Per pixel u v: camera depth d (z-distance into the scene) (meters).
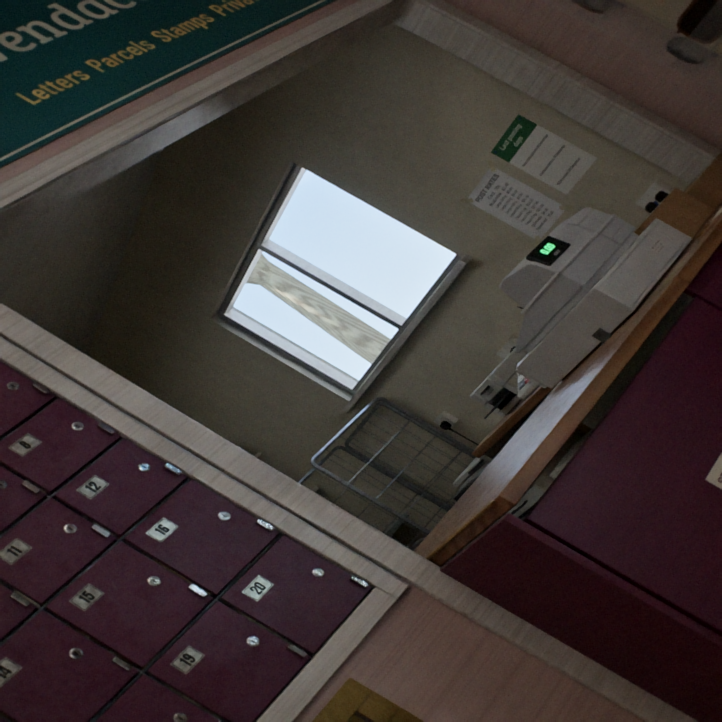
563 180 3.778
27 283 4.517
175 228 4.894
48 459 2.031
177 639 1.905
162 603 1.912
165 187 4.744
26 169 2.506
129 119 2.696
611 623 1.974
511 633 2.070
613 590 1.907
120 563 1.938
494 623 2.073
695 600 1.923
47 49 2.796
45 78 2.720
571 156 3.698
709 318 2.443
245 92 3.026
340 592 2.030
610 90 3.451
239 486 2.108
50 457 2.035
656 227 2.895
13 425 2.055
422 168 4.031
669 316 2.538
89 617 1.856
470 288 4.318
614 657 2.042
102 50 2.857
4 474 1.984
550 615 2.045
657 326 2.571
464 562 2.058
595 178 3.714
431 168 4.011
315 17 3.260
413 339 4.662
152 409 2.163
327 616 1.990
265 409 5.494
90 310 5.414
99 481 2.032
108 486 2.032
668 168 3.480
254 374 5.342
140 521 2.019
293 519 2.095
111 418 2.122
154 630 1.875
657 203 3.573
